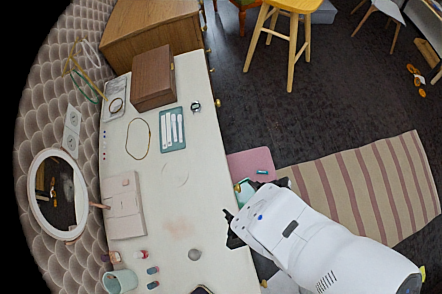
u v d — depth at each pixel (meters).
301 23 1.888
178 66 0.770
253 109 1.573
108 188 0.595
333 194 1.402
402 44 1.940
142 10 0.743
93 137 0.659
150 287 0.491
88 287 0.390
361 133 1.544
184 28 0.800
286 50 1.763
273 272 1.253
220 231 0.602
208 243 0.590
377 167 1.464
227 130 1.521
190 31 0.828
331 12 1.750
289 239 0.232
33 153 0.314
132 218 0.572
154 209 0.613
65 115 0.482
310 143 1.507
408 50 1.916
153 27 0.721
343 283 0.164
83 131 0.591
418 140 1.547
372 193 1.406
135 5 0.766
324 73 1.699
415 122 1.604
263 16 1.154
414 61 1.864
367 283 0.149
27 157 0.288
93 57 0.664
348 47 1.823
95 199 0.598
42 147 0.357
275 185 0.365
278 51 1.756
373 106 1.624
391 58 1.831
